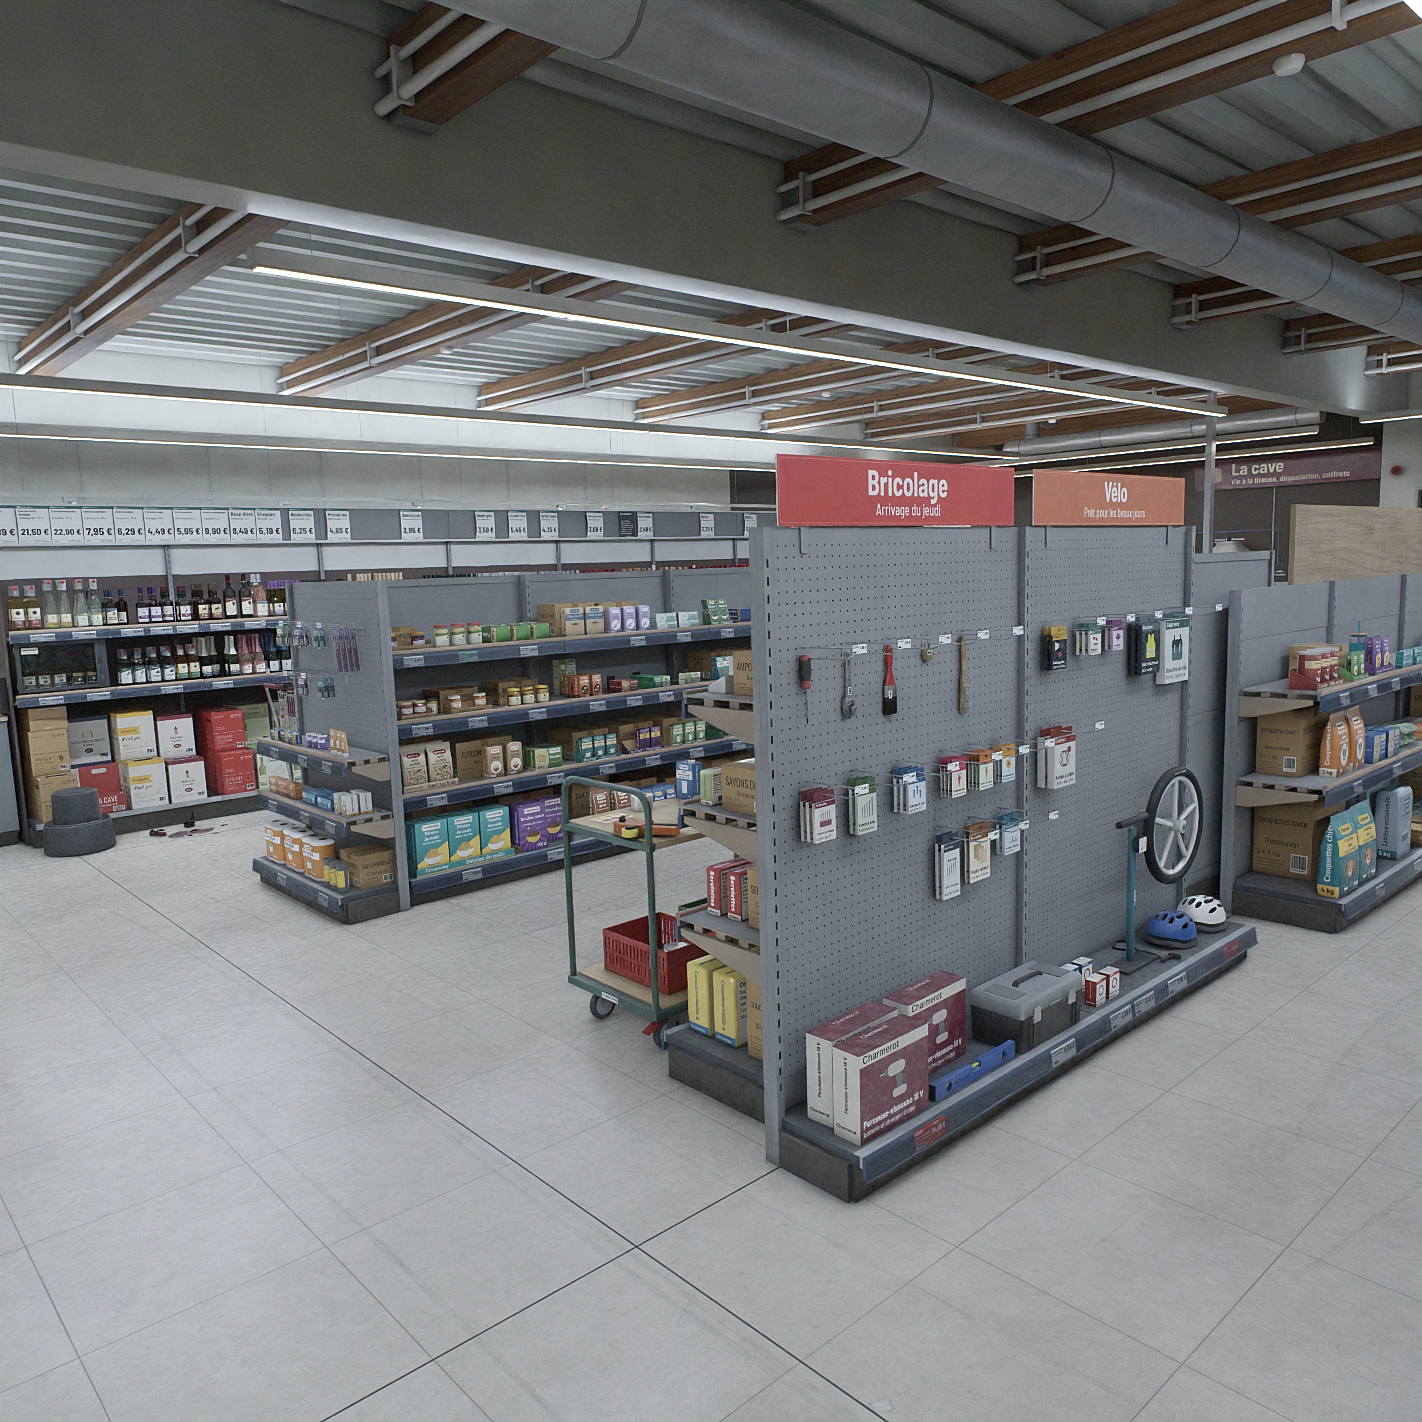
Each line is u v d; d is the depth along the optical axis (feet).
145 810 26.459
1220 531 51.696
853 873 11.390
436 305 26.856
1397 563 23.248
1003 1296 8.827
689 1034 12.797
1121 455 54.839
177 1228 10.136
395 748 19.126
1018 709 13.220
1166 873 15.171
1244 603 17.533
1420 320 23.286
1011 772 12.872
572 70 15.119
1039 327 23.587
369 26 13.268
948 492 11.899
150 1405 7.963
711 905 12.456
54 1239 10.029
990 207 21.778
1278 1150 10.824
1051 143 13.358
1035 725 13.529
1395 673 18.774
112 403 31.082
